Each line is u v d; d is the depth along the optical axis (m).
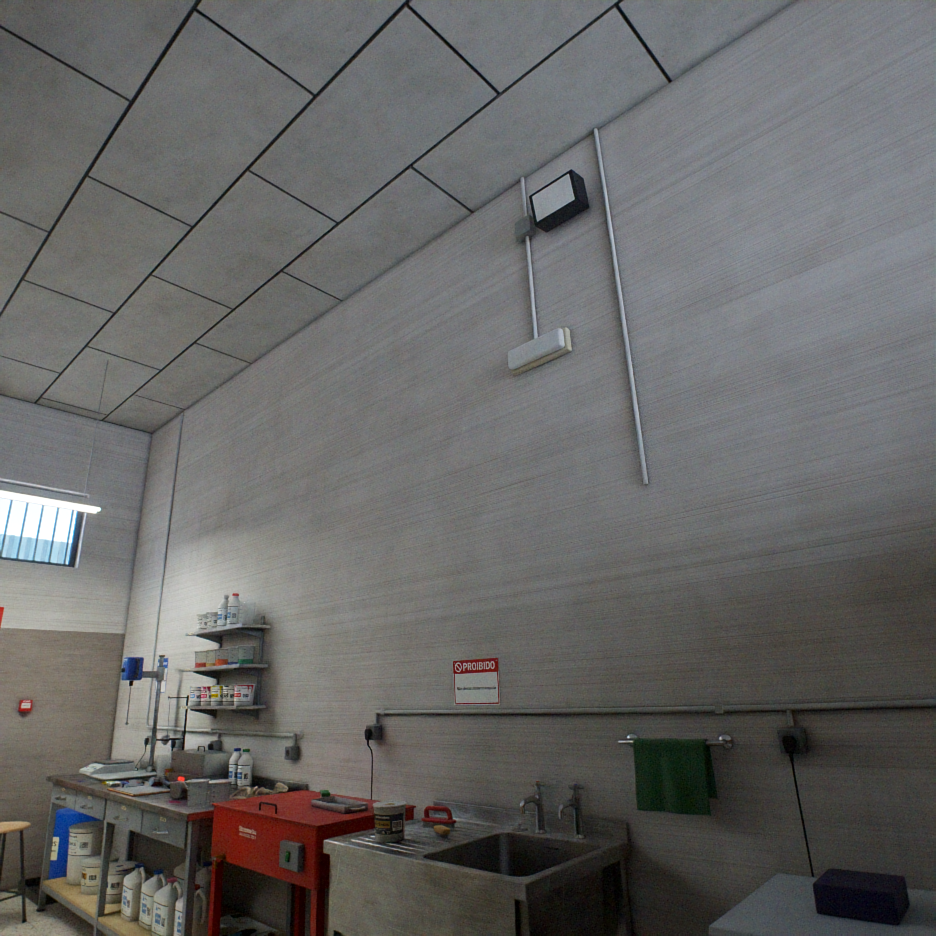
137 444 6.392
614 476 2.623
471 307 3.483
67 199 3.411
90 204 3.457
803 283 2.255
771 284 2.338
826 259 2.216
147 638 5.483
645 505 2.497
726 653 2.158
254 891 3.660
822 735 1.904
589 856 2.049
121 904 3.609
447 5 2.508
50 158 3.137
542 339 2.968
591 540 2.631
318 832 2.497
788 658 2.021
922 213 2.028
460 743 2.861
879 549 1.913
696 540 2.322
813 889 1.484
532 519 2.867
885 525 1.916
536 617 2.733
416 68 2.774
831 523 2.023
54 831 4.704
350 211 3.613
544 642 2.676
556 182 3.019
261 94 2.864
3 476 5.427
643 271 2.750
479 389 3.294
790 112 2.430
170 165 3.230
